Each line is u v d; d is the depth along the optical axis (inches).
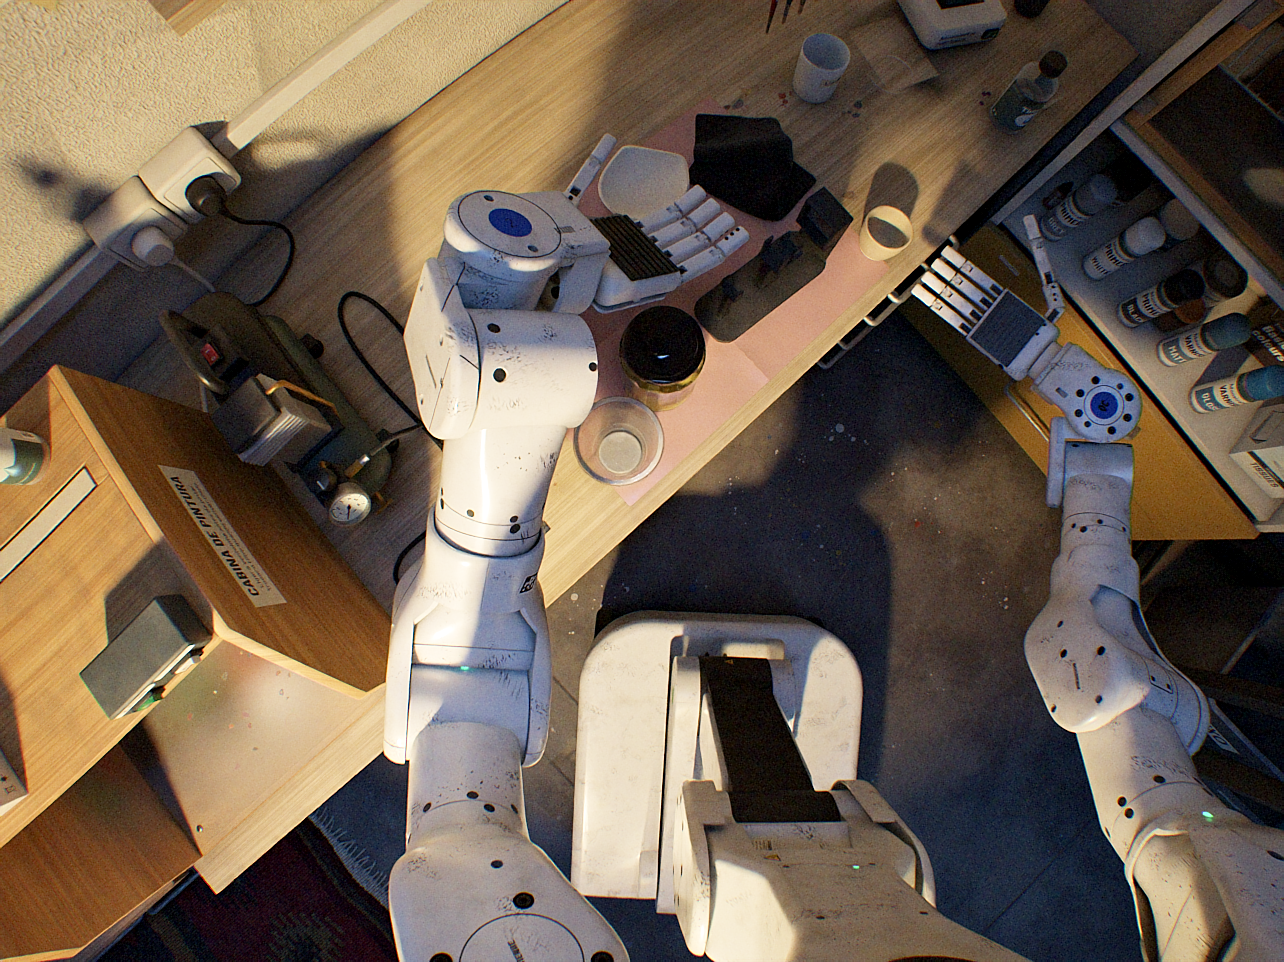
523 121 36.10
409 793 17.89
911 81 36.73
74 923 23.14
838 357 54.09
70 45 20.03
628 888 44.51
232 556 23.01
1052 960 57.06
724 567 62.43
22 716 19.00
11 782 18.44
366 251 35.02
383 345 34.32
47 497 20.00
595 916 12.54
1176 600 52.65
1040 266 29.17
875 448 63.99
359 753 31.53
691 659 43.78
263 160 30.93
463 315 15.33
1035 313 29.03
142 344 33.98
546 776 59.72
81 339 30.10
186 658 18.44
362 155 35.83
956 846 58.75
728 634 47.08
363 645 27.37
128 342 32.98
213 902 57.17
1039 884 58.12
